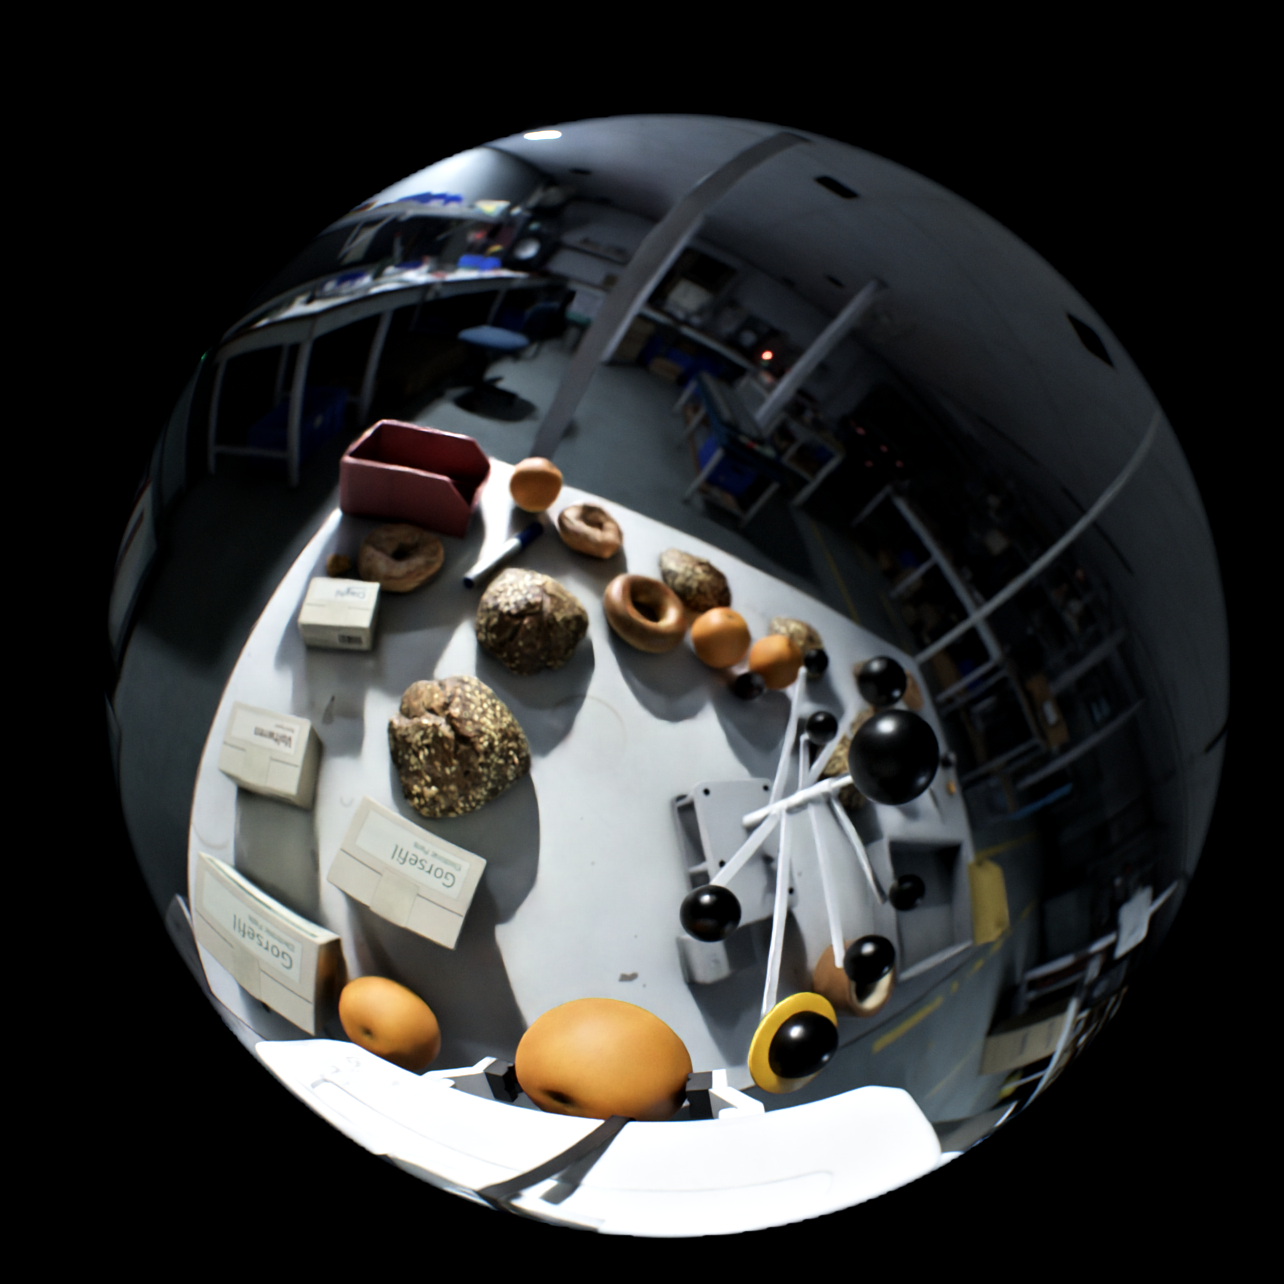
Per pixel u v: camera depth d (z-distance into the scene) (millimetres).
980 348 1391
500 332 1657
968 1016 1289
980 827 2368
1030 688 2459
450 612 347
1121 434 535
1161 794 1633
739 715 474
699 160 671
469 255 1433
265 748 166
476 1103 55
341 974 145
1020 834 3024
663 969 271
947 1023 1201
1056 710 2234
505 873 259
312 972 105
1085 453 1120
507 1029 187
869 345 4096
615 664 419
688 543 623
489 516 437
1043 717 2347
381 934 183
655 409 3265
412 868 187
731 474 2357
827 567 3084
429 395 1747
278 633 233
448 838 250
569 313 2848
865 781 215
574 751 344
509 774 278
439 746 250
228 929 74
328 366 1145
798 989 309
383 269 665
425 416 1625
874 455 5615
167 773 343
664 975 268
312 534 989
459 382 1780
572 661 393
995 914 491
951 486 6398
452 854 206
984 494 3726
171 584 486
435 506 352
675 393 4031
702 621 459
